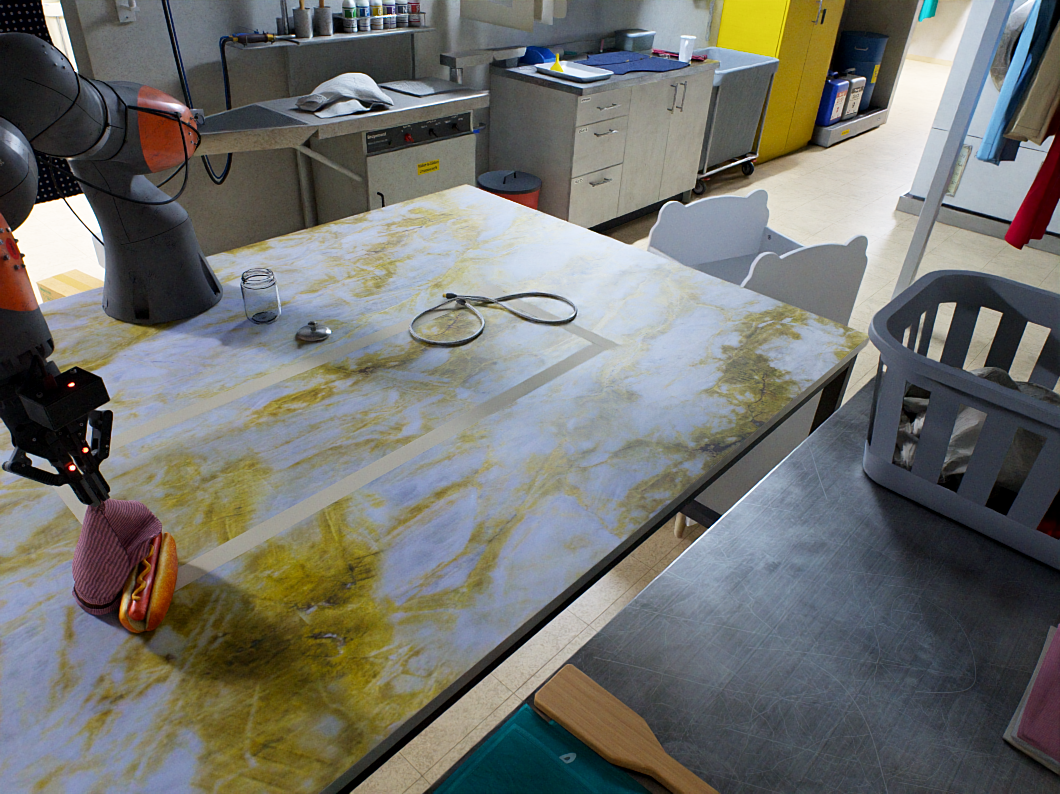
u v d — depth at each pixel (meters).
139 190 1.504
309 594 0.995
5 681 0.867
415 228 2.061
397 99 3.160
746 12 5.361
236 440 1.256
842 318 2.161
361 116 2.906
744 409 1.410
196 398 1.350
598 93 3.856
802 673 0.926
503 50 3.560
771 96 5.503
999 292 1.308
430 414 1.346
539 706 0.861
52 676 0.875
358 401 1.368
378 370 1.457
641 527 1.138
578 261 1.933
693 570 1.059
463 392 1.409
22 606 0.955
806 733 0.859
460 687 0.917
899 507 1.193
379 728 0.843
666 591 1.025
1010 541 1.120
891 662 0.946
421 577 1.030
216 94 3.067
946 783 0.818
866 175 5.766
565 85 3.779
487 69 4.072
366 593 1.002
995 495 1.190
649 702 0.883
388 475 1.202
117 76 2.775
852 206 5.149
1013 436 1.035
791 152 6.190
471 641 0.947
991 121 2.924
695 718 0.868
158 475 1.174
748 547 1.103
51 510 1.099
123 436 1.249
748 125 5.317
